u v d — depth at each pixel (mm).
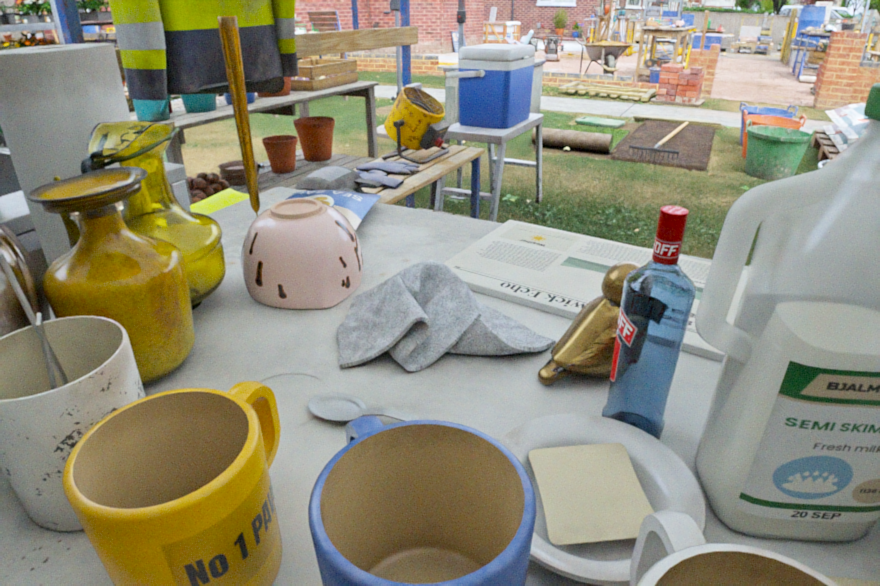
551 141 4246
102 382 270
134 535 202
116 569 217
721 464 292
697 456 329
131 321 365
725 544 179
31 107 447
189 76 1190
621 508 284
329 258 506
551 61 11319
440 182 2539
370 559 263
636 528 274
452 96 4594
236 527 227
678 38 7431
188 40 1164
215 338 468
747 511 279
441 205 2590
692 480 298
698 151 4128
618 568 255
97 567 272
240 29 1284
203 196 2342
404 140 2124
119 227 371
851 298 217
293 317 500
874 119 213
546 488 299
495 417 378
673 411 382
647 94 6591
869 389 234
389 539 267
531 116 2758
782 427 251
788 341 238
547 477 305
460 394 401
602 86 7153
